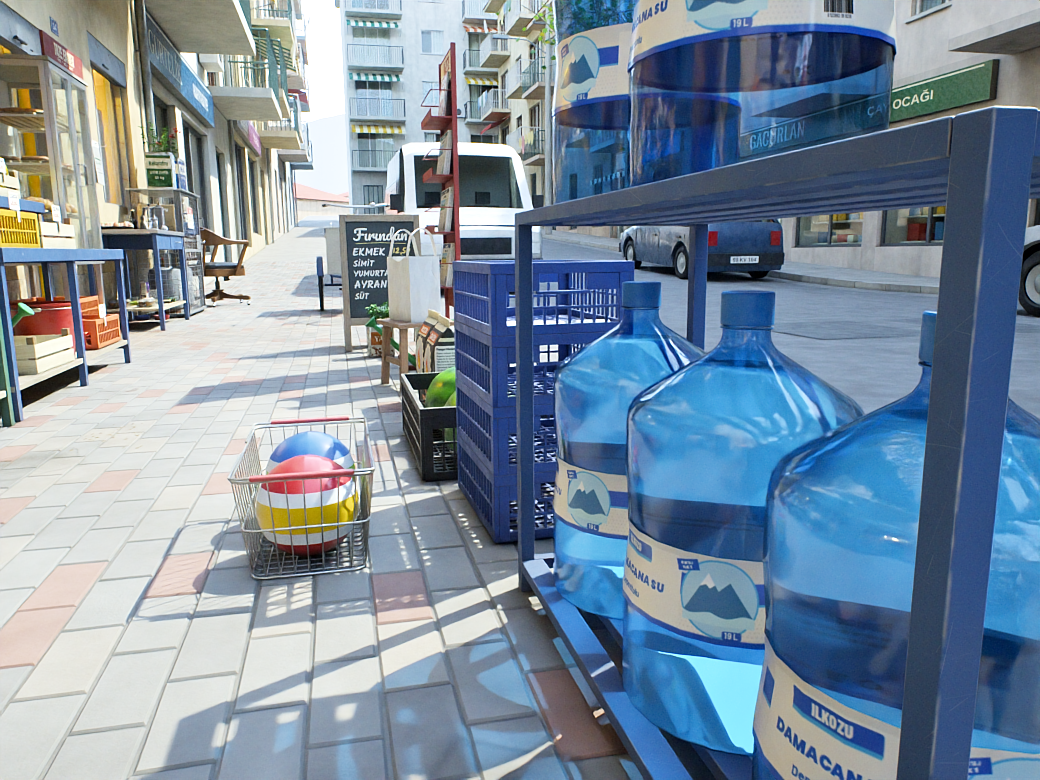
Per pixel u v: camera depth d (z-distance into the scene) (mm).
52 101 4067
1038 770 483
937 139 376
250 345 5079
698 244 1320
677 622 821
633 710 904
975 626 392
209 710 1016
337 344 5079
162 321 6115
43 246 3161
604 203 841
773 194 651
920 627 404
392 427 2650
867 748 525
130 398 3243
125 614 1291
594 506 1109
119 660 1145
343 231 4720
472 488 1785
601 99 1001
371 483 1441
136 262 7191
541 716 1001
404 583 1399
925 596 400
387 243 4780
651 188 715
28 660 1148
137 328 6357
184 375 3857
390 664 1125
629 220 1169
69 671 1116
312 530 1429
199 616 1285
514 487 1558
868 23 703
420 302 3284
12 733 972
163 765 908
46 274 4144
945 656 391
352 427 2659
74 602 1338
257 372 3916
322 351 4725
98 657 1154
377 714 1003
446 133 3896
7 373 2718
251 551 1558
